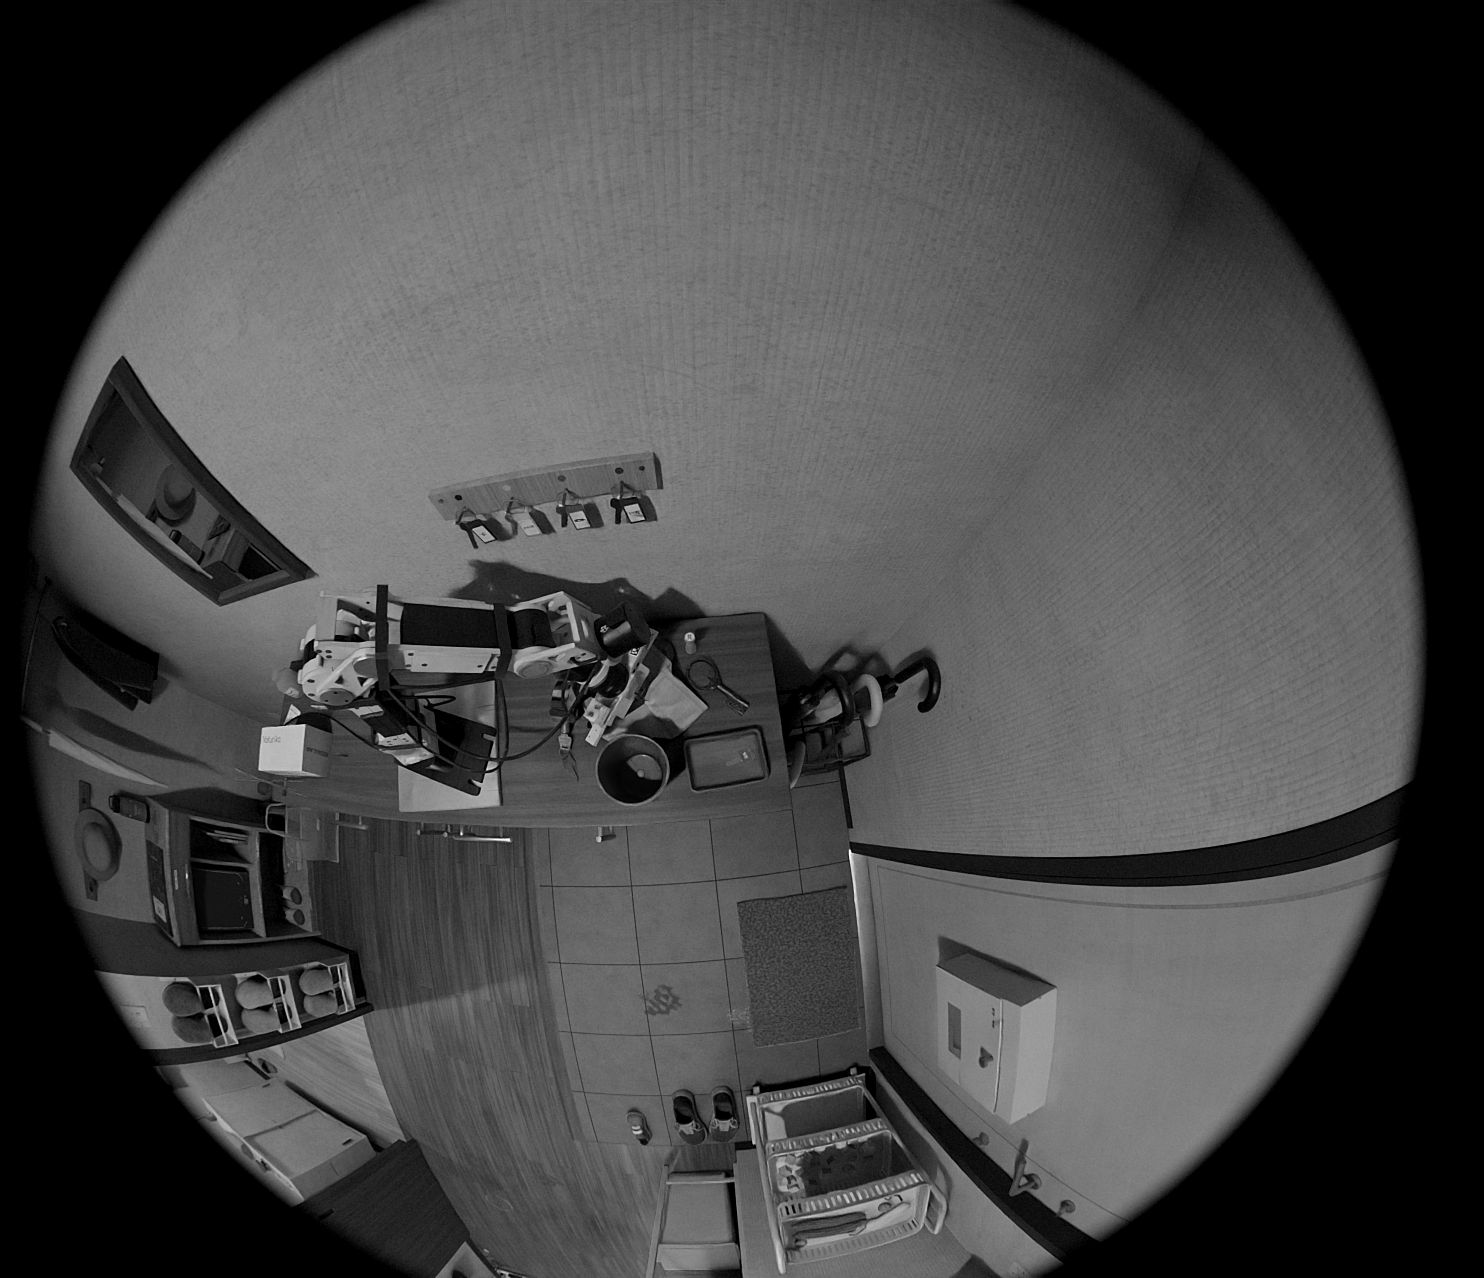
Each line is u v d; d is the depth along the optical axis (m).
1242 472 0.155
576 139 0.132
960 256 0.222
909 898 1.021
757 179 0.179
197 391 0.146
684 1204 0.580
